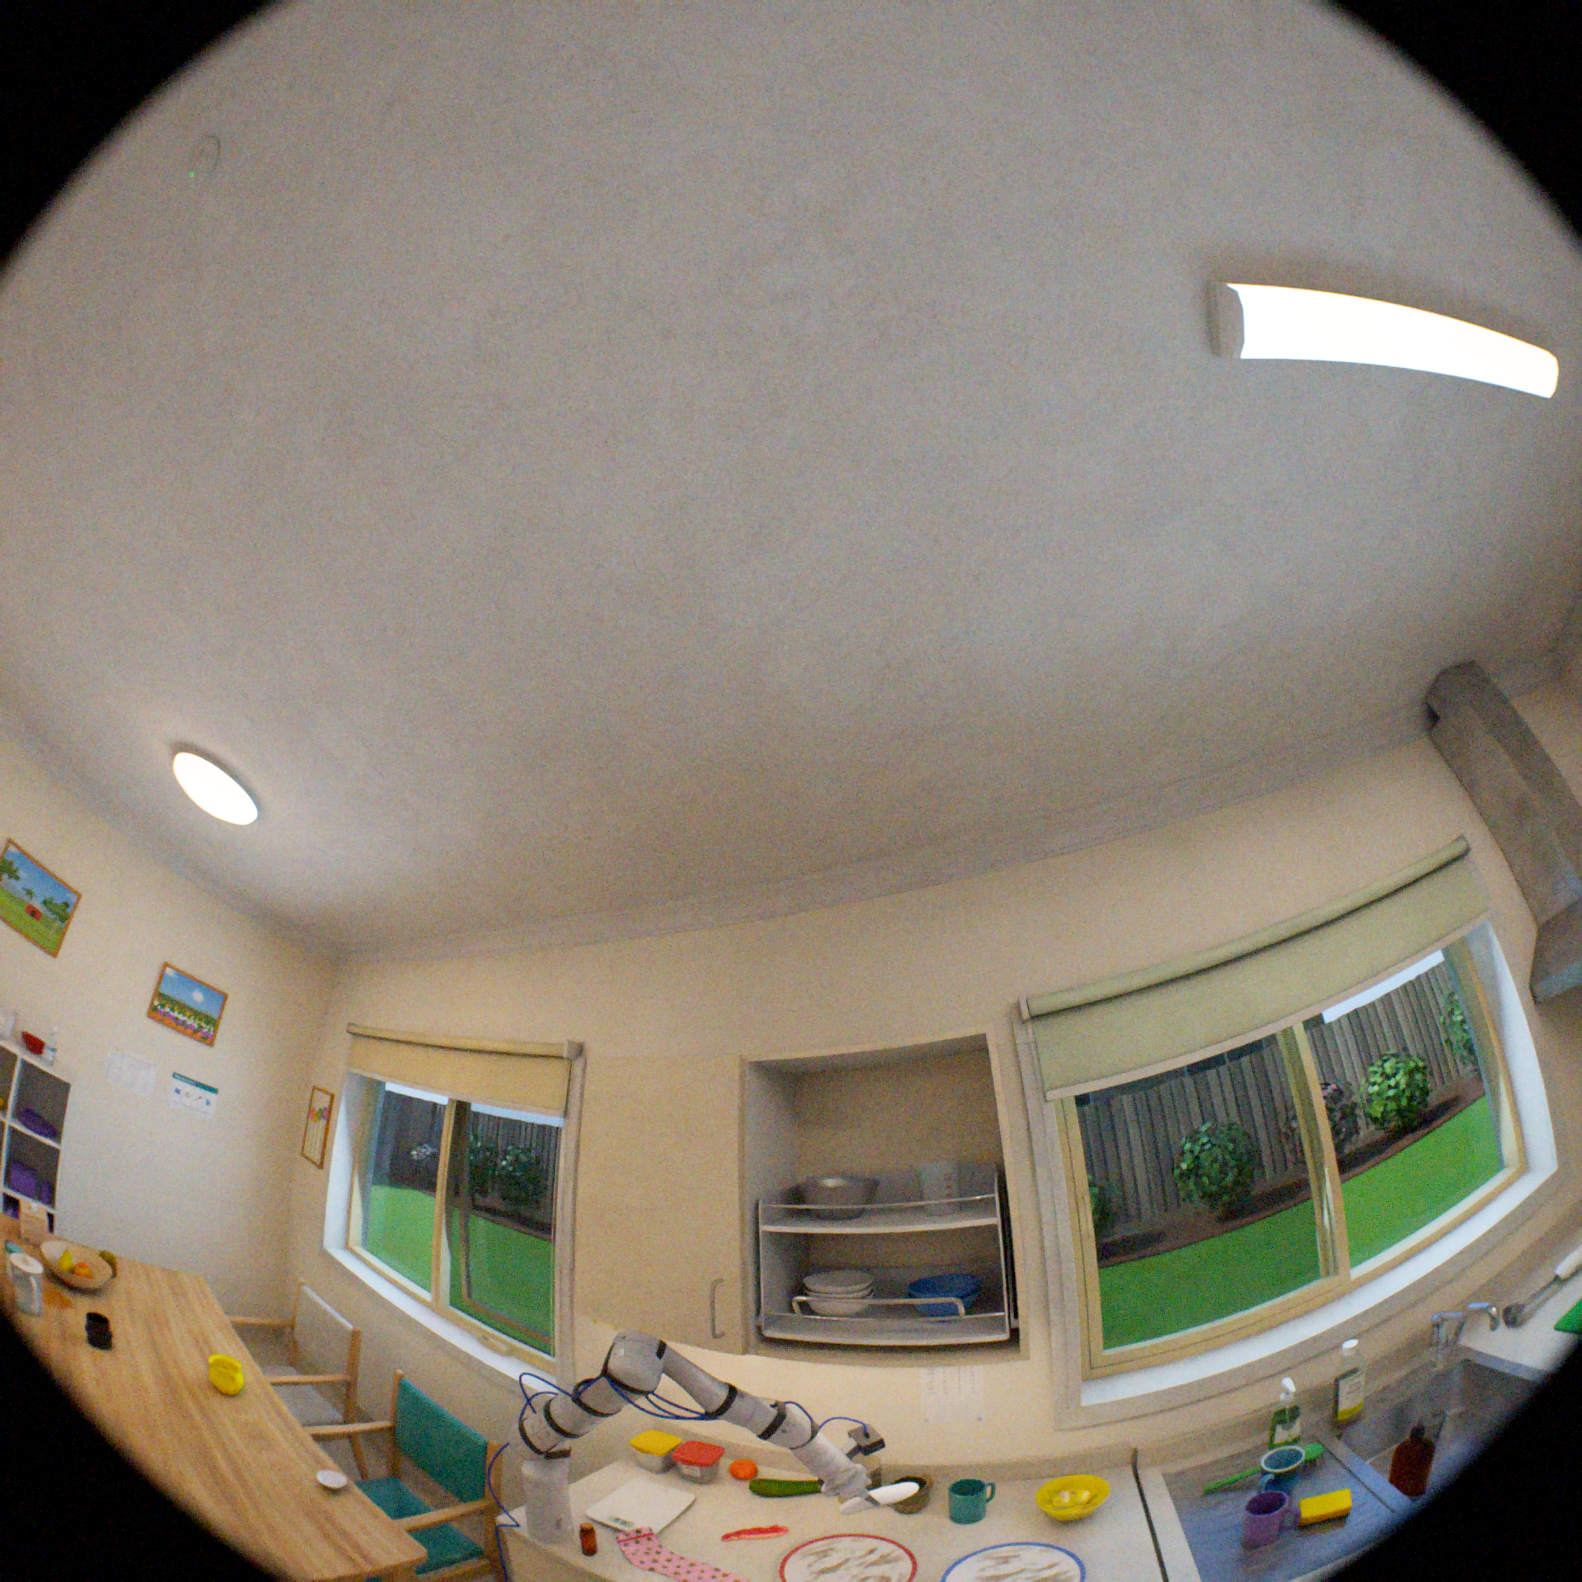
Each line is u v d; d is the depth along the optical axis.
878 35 0.154
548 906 1.753
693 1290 0.734
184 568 0.544
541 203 0.309
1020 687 0.990
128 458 0.311
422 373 0.453
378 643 0.808
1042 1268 0.770
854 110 0.247
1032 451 0.612
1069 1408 0.482
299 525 0.576
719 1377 0.776
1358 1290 0.376
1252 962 0.959
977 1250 0.840
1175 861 1.219
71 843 0.906
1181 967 1.009
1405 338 0.243
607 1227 0.866
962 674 0.963
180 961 1.429
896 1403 0.641
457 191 0.262
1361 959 0.800
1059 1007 1.095
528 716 1.004
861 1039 1.285
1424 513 0.508
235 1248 0.962
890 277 0.430
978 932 1.344
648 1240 0.828
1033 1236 0.828
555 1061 1.531
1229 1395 0.351
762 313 0.469
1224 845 1.175
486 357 0.461
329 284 0.296
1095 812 1.336
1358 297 0.251
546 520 0.675
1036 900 1.331
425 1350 0.880
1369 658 0.854
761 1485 0.455
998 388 0.541
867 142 0.283
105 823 1.131
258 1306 0.846
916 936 1.406
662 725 1.049
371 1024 2.020
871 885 1.538
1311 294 0.282
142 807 1.188
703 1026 1.466
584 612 0.819
